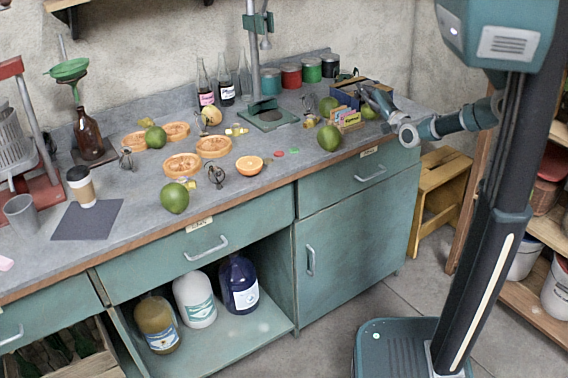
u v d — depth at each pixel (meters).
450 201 2.097
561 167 1.345
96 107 1.316
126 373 1.431
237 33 1.478
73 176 0.955
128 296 1.039
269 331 1.578
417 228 1.874
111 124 1.360
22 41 1.064
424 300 1.763
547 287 1.489
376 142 1.268
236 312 1.634
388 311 1.734
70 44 1.162
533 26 0.523
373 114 1.296
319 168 1.179
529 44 0.546
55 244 0.918
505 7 0.514
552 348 1.453
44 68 1.148
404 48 2.007
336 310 1.762
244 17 1.225
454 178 2.017
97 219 0.986
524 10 0.511
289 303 1.550
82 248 0.904
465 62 0.604
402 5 1.856
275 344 1.639
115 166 1.196
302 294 1.480
